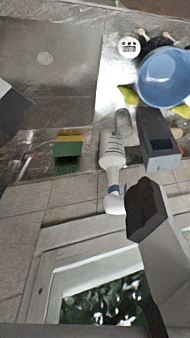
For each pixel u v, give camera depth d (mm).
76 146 618
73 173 585
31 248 419
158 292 65
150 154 486
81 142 620
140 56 626
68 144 606
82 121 665
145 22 593
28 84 721
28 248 418
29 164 586
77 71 767
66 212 497
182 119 785
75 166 609
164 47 561
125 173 638
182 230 495
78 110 720
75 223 465
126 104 670
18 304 344
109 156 557
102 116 653
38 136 599
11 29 644
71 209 506
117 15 557
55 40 702
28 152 560
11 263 391
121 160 571
